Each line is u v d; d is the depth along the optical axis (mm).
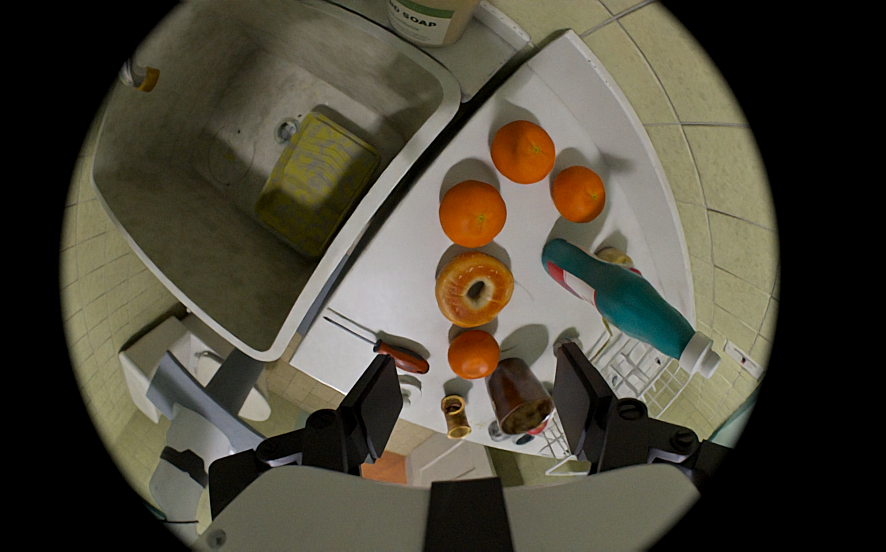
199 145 426
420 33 153
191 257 298
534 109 212
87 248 195
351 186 496
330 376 310
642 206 234
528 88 203
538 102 209
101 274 270
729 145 64
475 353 255
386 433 86
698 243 181
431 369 319
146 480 311
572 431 64
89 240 197
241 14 190
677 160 139
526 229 261
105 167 166
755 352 104
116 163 194
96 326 266
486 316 264
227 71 343
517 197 247
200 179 445
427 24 137
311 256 574
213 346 857
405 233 251
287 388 1419
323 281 261
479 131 219
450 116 212
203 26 175
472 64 191
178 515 116
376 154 457
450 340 304
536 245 269
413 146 220
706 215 142
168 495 132
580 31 112
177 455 213
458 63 190
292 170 473
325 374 309
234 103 407
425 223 249
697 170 121
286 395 1444
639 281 142
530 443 444
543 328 314
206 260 323
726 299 162
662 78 86
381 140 495
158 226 265
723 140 68
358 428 71
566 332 323
